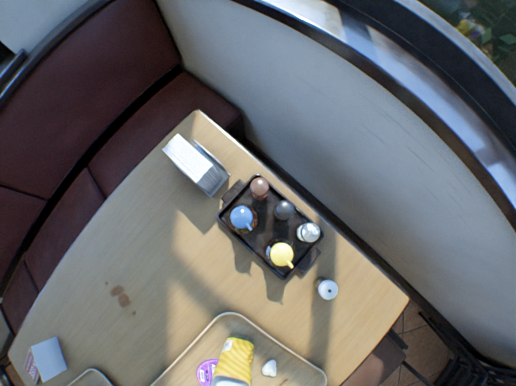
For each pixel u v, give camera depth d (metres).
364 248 0.991
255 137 0.999
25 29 0.292
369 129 0.408
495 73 0.201
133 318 0.369
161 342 0.357
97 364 0.329
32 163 0.513
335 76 0.365
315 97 0.461
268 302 0.385
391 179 0.471
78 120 0.602
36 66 0.366
